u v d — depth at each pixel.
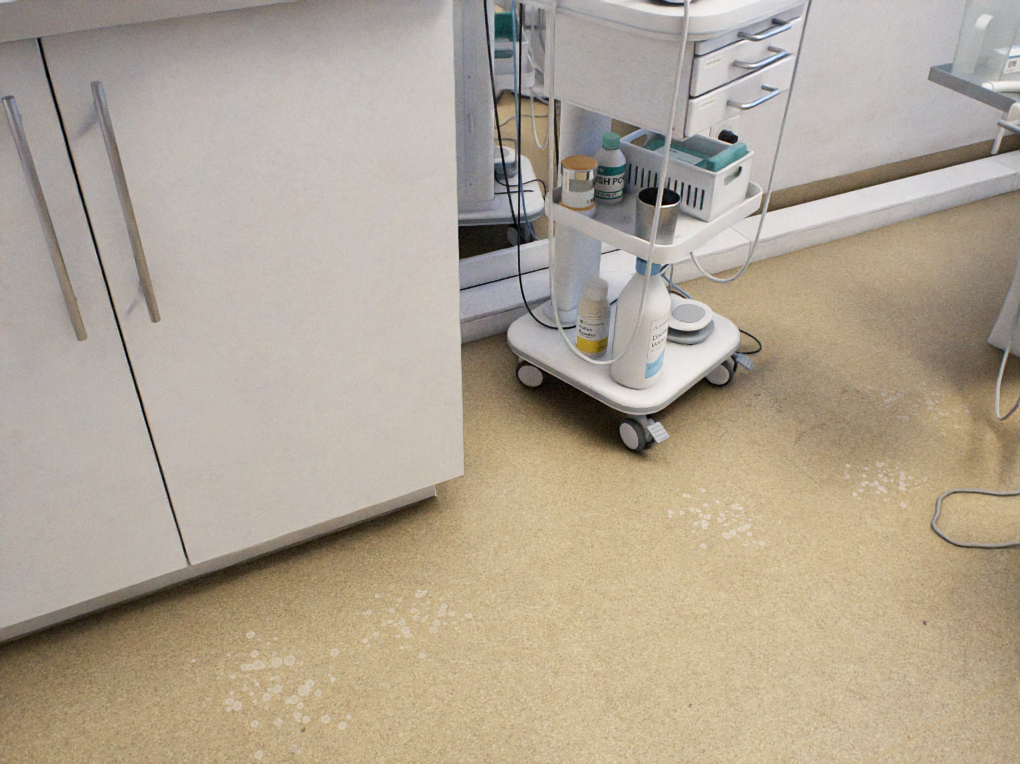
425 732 1.268
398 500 1.594
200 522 1.353
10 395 1.108
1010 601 1.453
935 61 2.380
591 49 1.400
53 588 1.295
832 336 2.043
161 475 1.305
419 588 1.470
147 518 1.305
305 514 1.441
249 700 1.304
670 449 1.740
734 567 1.510
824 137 2.346
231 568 1.498
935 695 1.316
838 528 1.580
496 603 1.448
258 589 1.464
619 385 1.694
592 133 1.657
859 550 1.540
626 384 1.684
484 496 1.637
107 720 1.273
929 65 2.378
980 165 2.633
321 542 1.546
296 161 1.114
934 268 2.287
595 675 1.344
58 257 1.004
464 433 1.771
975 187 2.558
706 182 1.567
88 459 1.207
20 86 0.929
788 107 1.580
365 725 1.275
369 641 1.388
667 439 1.763
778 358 1.975
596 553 1.532
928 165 2.596
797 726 1.278
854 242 2.388
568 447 1.742
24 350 1.085
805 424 1.801
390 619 1.421
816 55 2.180
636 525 1.584
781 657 1.370
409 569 1.501
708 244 2.236
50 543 1.252
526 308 2.036
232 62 1.014
